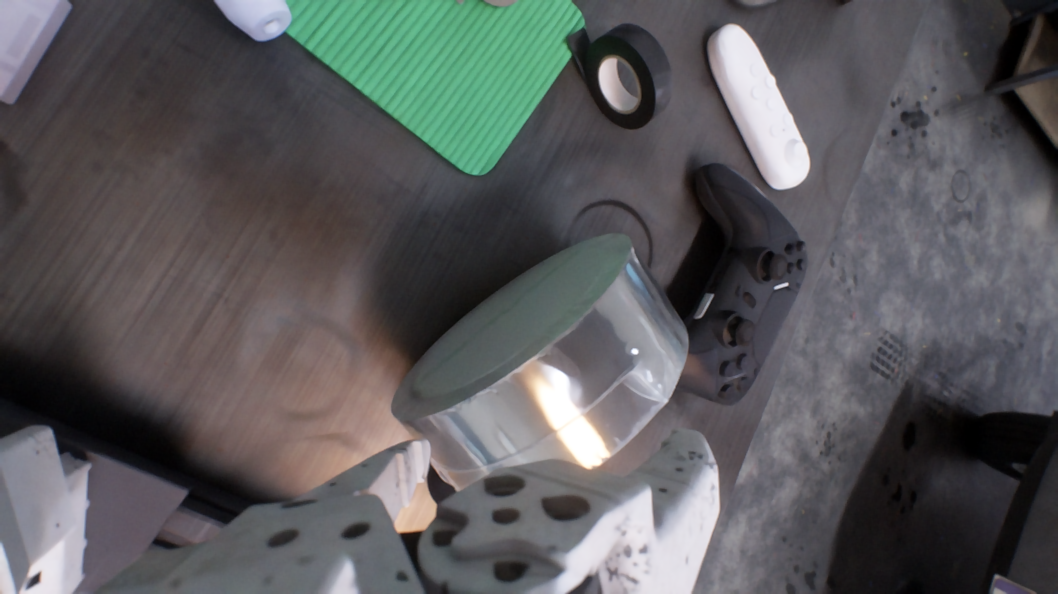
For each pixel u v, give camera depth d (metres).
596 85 0.290
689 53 0.329
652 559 0.062
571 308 0.167
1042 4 1.988
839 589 1.779
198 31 0.220
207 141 0.223
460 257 0.272
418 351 0.265
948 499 2.034
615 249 0.198
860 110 0.399
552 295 0.196
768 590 1.634
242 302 0.231
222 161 0.226
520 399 0.152
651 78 0.252
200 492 0.217
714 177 0.308
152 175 0.216
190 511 0.201
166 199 0.218
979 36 1.996
